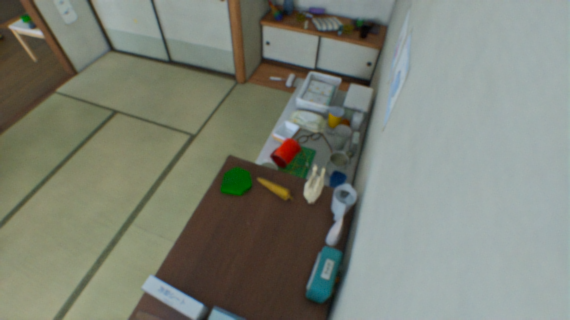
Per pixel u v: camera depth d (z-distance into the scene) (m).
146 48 3.066
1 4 4.213
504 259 0.133
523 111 0.155
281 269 0.712
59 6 2.553
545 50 0.149
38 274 1.656
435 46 0.431
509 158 0.156
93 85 2.845
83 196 2.017
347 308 0.472
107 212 1.941
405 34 0.911
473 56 0.258
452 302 0.167
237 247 0.746
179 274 0.697
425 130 0.353
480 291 0.144
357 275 0.485
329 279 0.594
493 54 0.215
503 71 0.192
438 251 0.210
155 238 1.834
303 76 2.972
